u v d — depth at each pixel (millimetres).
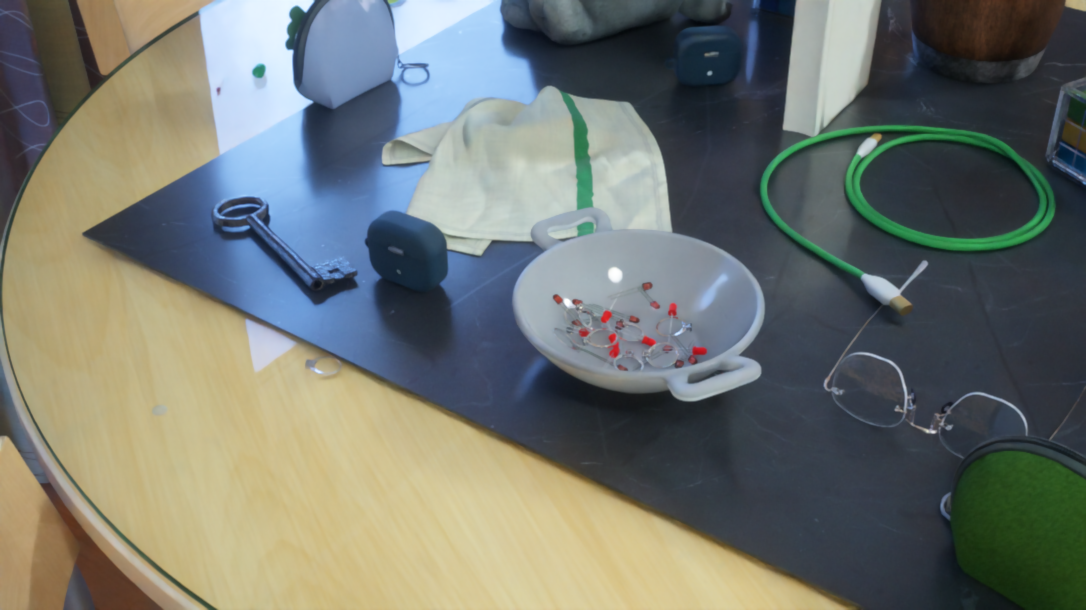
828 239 1025
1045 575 712
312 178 1103
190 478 841
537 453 844
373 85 1223
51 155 1157
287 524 809
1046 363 905
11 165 1753
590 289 944
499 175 1098
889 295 945
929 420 861
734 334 888
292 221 1053
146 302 987
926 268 993
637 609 754
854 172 1101
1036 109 1181
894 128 1149
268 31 1345
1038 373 897
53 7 1623
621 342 915
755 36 1301
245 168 1117
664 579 771
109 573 1794
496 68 1254
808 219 1047
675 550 789
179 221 1054
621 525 805
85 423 883
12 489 798
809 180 1092
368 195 1081
